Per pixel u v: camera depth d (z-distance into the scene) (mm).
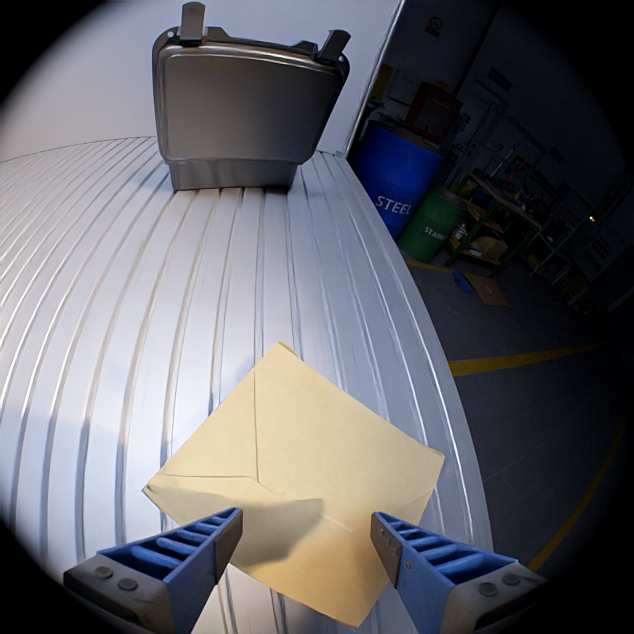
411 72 2213
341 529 116
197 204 367
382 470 146
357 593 89
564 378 1671
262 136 306
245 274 301
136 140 508
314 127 312
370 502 130
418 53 1958
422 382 271
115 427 160
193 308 254
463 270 2130
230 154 320
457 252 1904
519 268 2815
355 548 113
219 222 350
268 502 117
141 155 449
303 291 308
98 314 213
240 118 266
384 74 2269
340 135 641
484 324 1722
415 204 1516
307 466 138
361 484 137
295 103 265
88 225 283
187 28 126
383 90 2471
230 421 145
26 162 360
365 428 163
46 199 291
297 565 97
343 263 380
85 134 445
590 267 4279
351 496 131
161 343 220
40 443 119
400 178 1305
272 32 362
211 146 294
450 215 1562
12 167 333
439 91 2258
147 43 304
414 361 287
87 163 393
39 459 111
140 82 390
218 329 260
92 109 393
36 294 194
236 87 219
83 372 175
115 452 148
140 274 259
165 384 198
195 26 127
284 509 117
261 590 113
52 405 144
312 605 81
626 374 2642
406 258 1928
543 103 2107
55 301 201
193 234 321
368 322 305
